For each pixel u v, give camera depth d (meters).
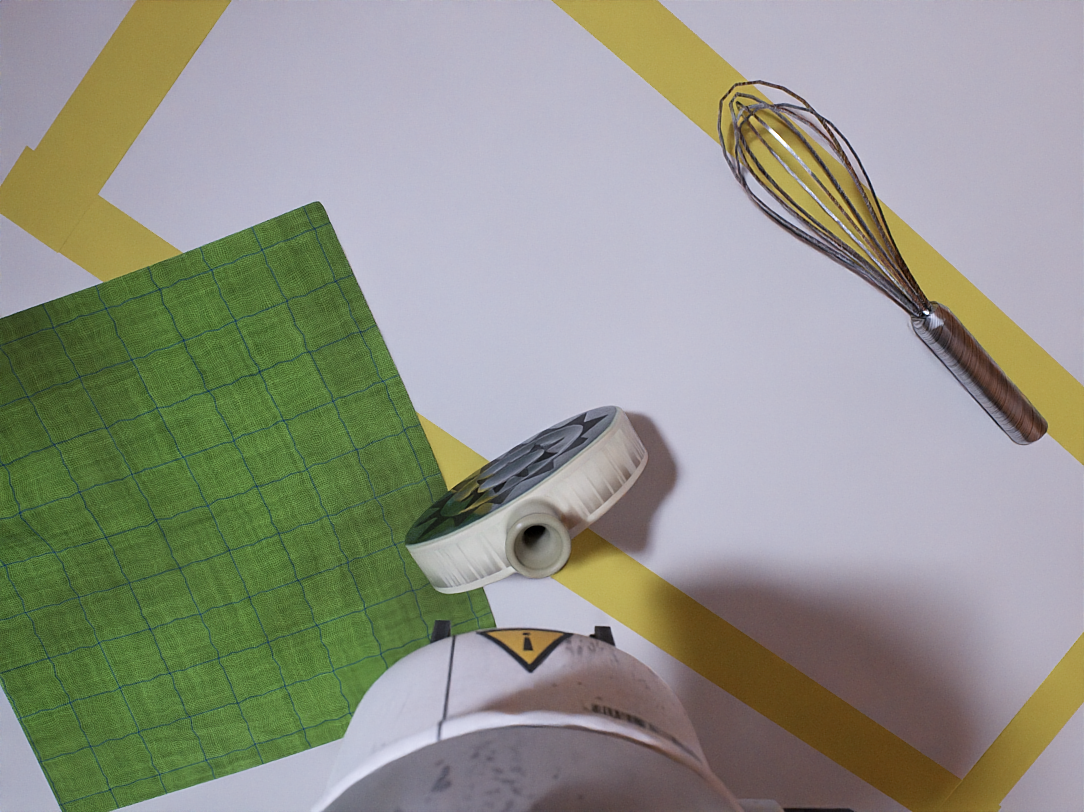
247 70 0.341
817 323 0.390
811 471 0.402
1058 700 0.443
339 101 0.347
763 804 0.124
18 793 0.381
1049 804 0.454
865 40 0.370
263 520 0.372
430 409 0.374
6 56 0.329
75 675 0.374
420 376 0.371
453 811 0.077
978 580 0.424
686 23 0.359
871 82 0.373
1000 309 0.400
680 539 0.400
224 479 0.367
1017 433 0.394
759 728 0.423
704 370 0.387
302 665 0.386
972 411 0.407
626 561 0.398
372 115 0.350
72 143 0.337
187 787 0.390
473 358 0.373
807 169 0.326
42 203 0.340
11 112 0.333
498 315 0.371
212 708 0.384
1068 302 0.404
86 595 0.368
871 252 0.387
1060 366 0.409
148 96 0.338
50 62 0.331
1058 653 0.438
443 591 0.310
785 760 0.428
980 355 0.375
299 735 0.392
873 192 0.346
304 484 0.372
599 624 0.402
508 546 0.257
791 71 0.368
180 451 0.363
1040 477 0.418
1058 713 0.444
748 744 0.424
